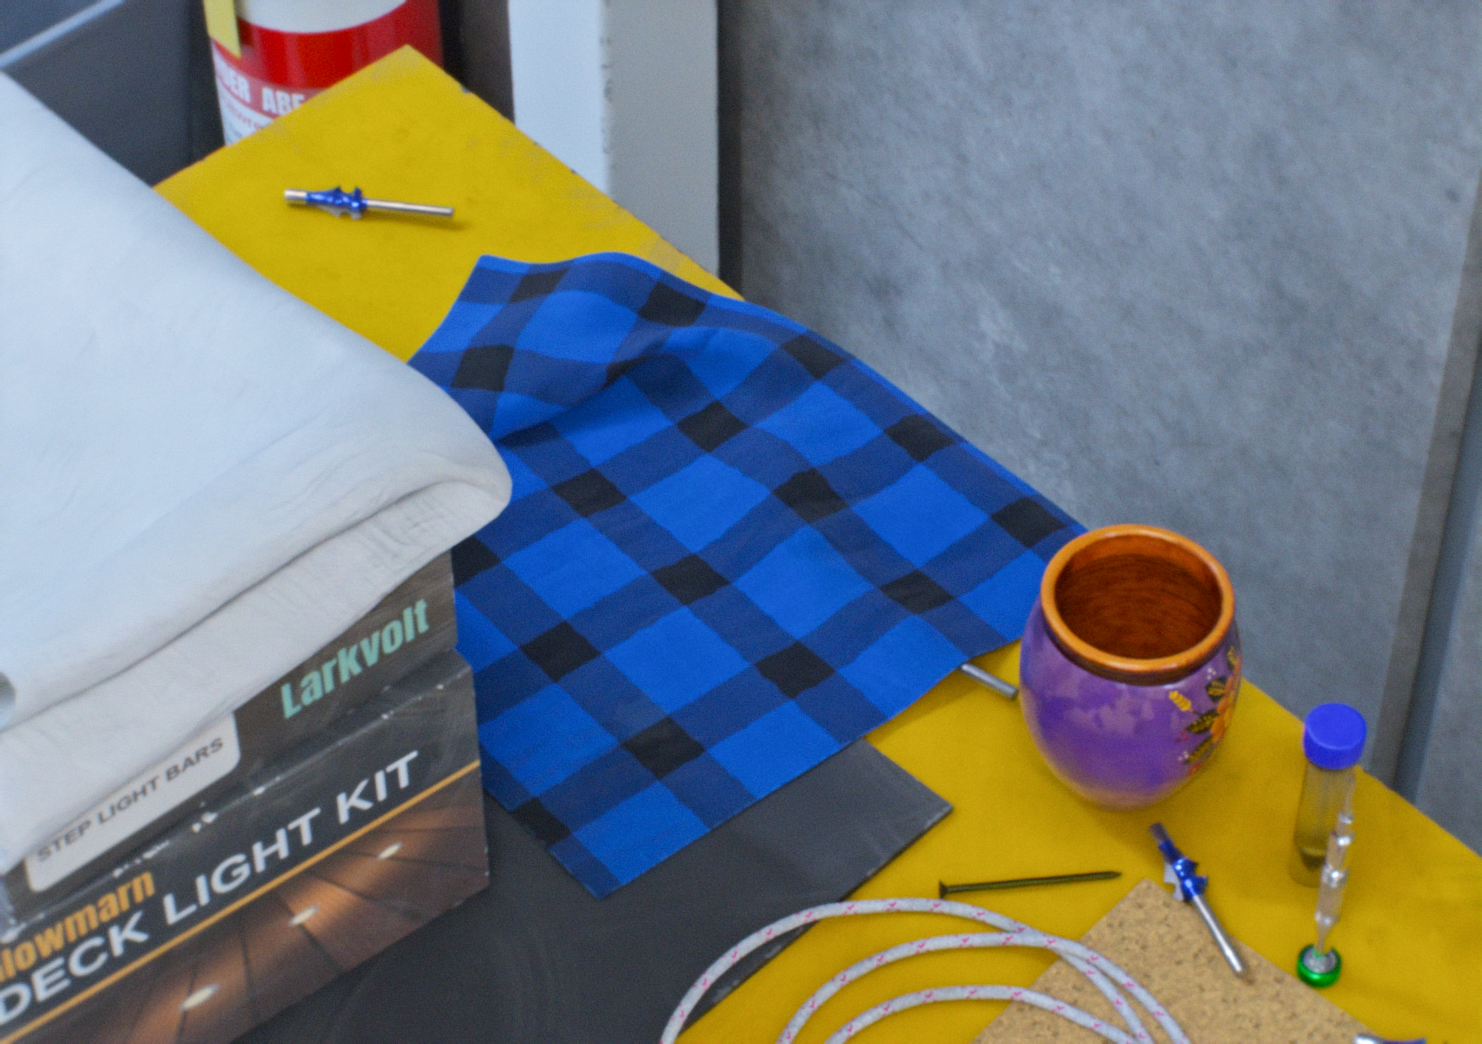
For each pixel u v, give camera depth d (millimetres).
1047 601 1684
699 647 1815
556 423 1920
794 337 1961
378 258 2002
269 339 1594
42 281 1645
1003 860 1738
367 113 2079
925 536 1870
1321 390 2266
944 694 1804
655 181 2566
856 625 1820
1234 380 2327
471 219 2022
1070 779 1724
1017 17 2304
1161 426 2411
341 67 2670
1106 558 1721
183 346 1610
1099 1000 1682
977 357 2531
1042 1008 1679
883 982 1692
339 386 1549
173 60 3050
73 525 1564
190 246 1643
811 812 1750
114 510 1567
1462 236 2098
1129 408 2428
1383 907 1721
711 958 1695
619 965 1692
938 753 1780
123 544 1550
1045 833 1749
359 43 2660
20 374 1623
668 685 1799
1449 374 2172
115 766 1470
